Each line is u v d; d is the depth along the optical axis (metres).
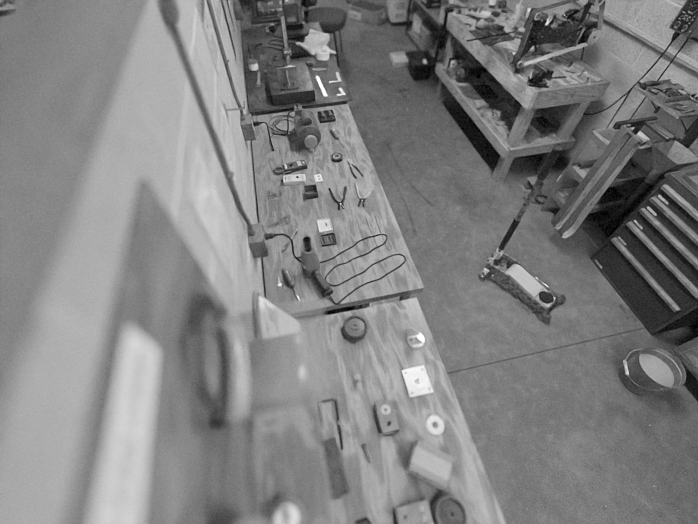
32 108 0.353
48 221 0.279
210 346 0.624
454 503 1.052
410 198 3.172
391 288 1.542
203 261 0.720
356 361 1.345
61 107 0.354
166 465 0.391
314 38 2.951
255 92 2.575
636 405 2.085
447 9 3.450
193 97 0.900
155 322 0.428
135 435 0.341
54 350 0.274
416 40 5.061
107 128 0.423
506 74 2.790
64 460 0.264
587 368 2.222
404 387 1.284
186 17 0.996
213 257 0.805
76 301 0.310
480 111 3.299
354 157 2.102
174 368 0.458
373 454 1.155
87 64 0.411
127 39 0.509
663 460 1.913
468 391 2.144
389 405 1.218
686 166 2.371
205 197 0.818
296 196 1.902
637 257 2.347
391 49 5.027
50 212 0.283
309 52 2.885
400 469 1.128
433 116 3.973
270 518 0.700
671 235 2.100
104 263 0.364
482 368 2.229
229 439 0.634
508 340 2.341
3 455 0.217
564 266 2.701
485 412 2.070
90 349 0.317
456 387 2.159
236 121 1.708
